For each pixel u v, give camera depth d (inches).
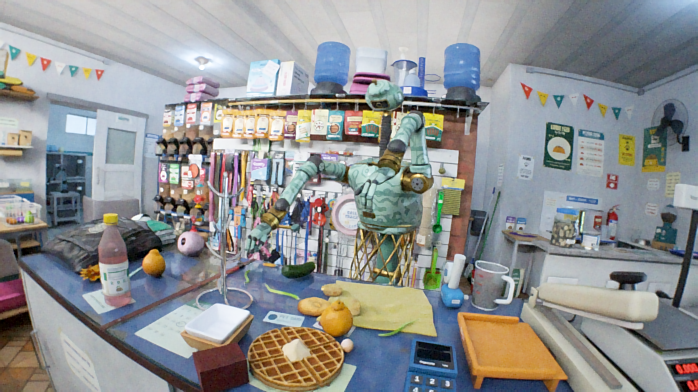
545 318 20.71
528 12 72.68
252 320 19.95
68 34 85.52
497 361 15.71
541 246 29.80
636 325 10.41
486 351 17.00
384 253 48.39
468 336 18.25
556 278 27.79
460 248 75.57
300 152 79.95
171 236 39.02
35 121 88.10
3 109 71.14
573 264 27.40
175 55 130.13
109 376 16.60
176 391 14.84
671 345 10.67
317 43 121.51
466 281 134.46
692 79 62.19
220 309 19.84
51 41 85.57
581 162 108.28
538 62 105.43
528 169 115.53
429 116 67.35
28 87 80.73
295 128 76.40
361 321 23.72
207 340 15.67
